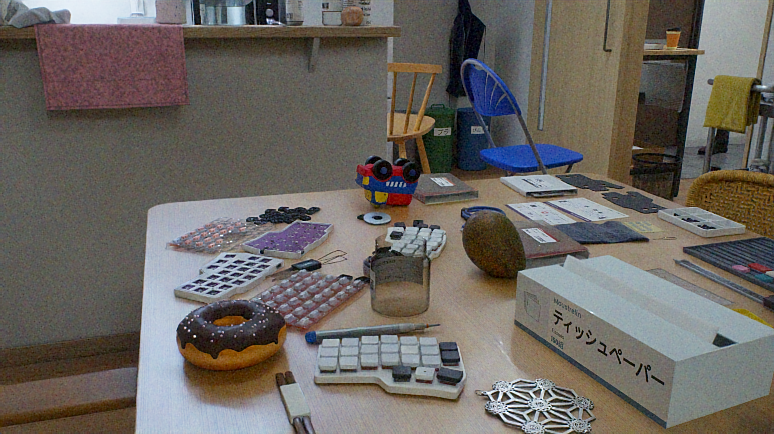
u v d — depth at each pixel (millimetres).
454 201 1209
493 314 759
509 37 4538
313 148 2169
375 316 752
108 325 2128
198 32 1868
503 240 834
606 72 3497
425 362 621
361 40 2117
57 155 1941
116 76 1829
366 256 935
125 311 2132
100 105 1838
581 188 1302
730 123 2333
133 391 791
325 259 918
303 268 870
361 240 1000
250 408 576
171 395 595
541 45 4075
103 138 1966
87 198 2000
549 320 677
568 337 652
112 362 2092
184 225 1064
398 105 4649
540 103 4157
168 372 633
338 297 781
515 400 584
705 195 1250
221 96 2035
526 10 4297
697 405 561
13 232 1964
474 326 729
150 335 704
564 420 561
